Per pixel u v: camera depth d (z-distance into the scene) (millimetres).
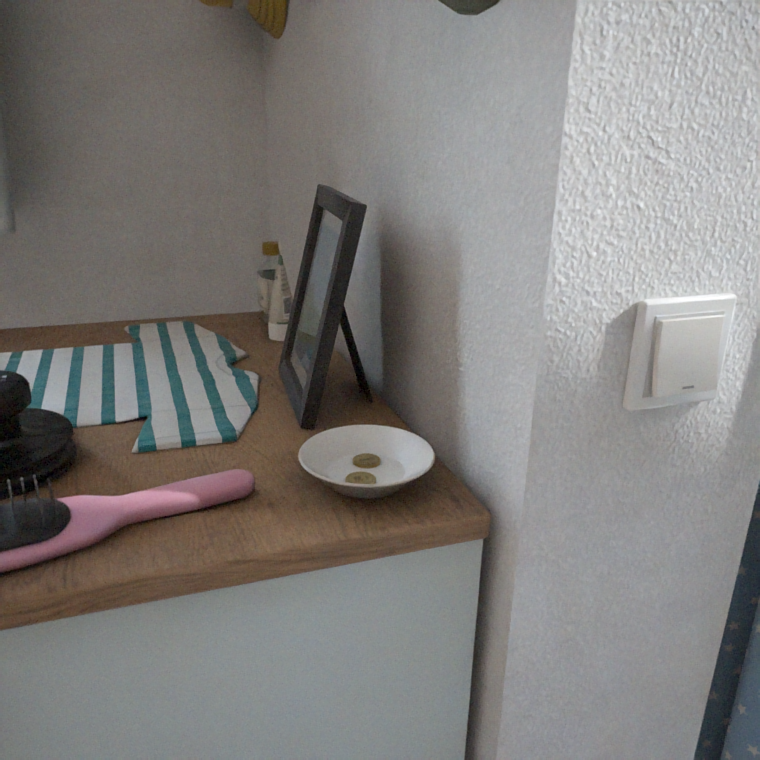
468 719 658
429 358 659
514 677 582
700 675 667
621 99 435
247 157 1250
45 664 463
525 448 509
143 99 1165
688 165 467
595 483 538
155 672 493
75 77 1122
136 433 648
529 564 543
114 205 1205
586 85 424
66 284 1222
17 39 1080
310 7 910
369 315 811
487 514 531
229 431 644
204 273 1294
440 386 641
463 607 570
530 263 478
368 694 568
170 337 913
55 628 456
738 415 564
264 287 965
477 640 621
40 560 455
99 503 497
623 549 573
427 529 515
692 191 476
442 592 557
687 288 503
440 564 546
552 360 485
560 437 510
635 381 504
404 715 589
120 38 1125
